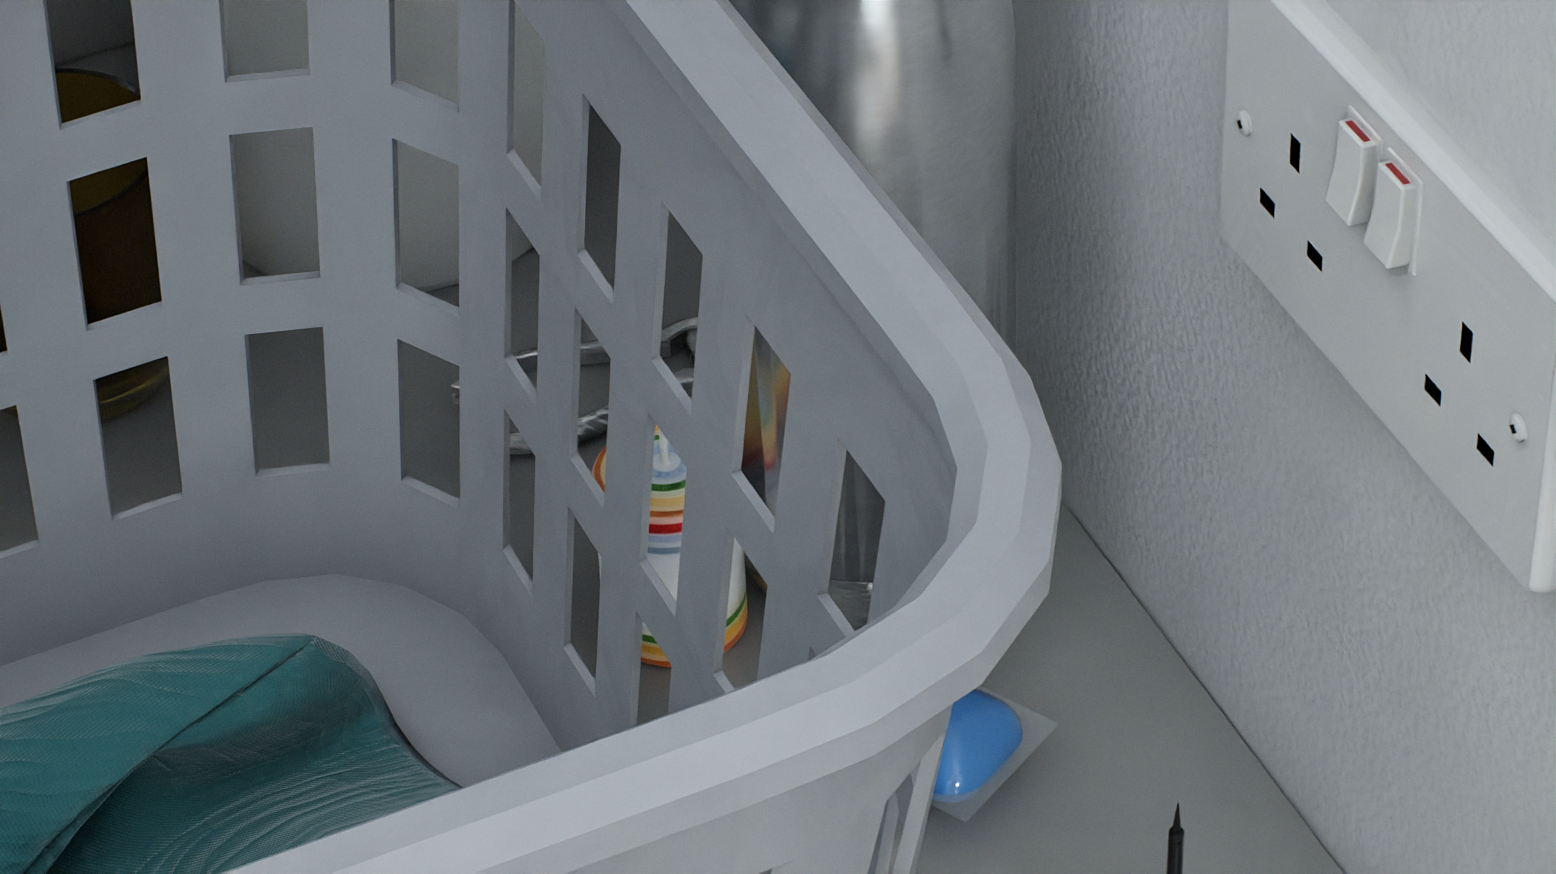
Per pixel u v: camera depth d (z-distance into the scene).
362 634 1.121
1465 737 0.958
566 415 1.027
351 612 1.128
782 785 0.741
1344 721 1.022
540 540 1.065
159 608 1.130
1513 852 0.951
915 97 0.995
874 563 1.094
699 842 0.763
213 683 1.041
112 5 1.332
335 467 1.121
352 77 1.054
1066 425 1.143
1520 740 0.930
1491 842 0.961
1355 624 0.998
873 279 0.833
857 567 1.095
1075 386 1.127
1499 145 0.854
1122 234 1.063
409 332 1.089
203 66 1.051
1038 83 1.085
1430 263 0.881
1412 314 0.897
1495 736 0.942
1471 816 0.968
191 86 1.053
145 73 1.046
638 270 0.961
